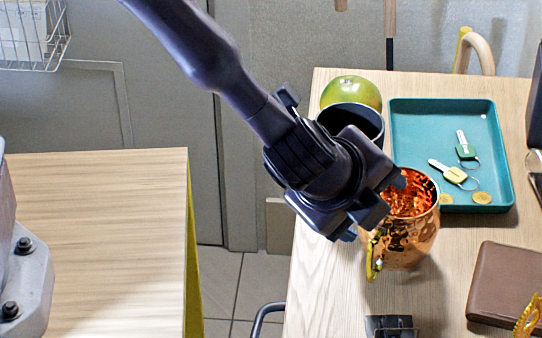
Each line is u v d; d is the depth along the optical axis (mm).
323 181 878
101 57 2119
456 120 1324
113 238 1280
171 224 1297
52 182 1357
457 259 1147
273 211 2353
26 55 2019
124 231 1289
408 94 1369
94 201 1330
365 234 1095
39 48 2016
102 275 1235
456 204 1181
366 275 1131
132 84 2159
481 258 1125
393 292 1112
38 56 2017
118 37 2080
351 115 1241
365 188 928
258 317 1206
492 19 1966
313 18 2004
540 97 1230
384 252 1092
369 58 2055
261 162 2273
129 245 1271
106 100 2196
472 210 1189
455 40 2006
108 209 1319
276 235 2406
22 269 1182
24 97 2212
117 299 1206
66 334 1168
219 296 2356
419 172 1112
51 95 2201
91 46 2102
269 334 2272
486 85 1382
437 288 1116
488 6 1947
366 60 2059
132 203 1326
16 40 1953
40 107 2227
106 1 2024
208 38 802
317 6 1984
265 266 2423
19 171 1374
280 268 2418
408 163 1263
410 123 1320
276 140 846
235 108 833
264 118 833
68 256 1258
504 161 1238
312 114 1340
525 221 1190
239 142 2221
